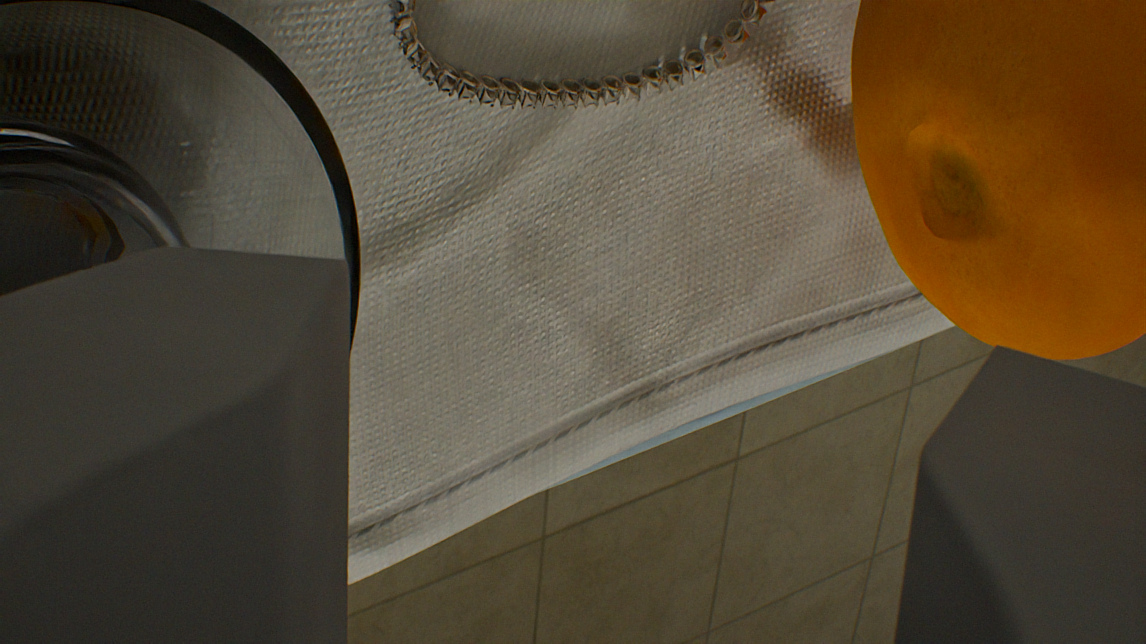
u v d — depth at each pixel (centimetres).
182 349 9.0
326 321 10.2
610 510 188.7
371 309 29.7
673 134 31.0
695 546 199.6
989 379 9.9
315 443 10.0
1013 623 6.9
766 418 193.6
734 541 202.8
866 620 226.3
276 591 9.1
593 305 32.2
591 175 30.6
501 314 31.2
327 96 27.0
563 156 30.0
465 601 185.0
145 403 8.2
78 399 8.1
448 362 31.2
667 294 33.0
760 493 200.3
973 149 27.7
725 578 205.8
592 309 32.2
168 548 8.0
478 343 31.3
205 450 8.2
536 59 28.6
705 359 34.5
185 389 8.4
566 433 33.6
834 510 209.4
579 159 30.2
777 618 215.7
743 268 33.6
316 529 10.2
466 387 31.7
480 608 186.8
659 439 35.6
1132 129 26.5
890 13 28.5
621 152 30.6
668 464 189.4
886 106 28.8
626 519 190.9
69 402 8.1
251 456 8.6
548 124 29.5
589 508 186.9
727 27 30.3
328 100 27.1
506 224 30.2
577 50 29.0
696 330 33.9
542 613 192.4
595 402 33.6
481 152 29.1
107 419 7.9
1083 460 8.9
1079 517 8.1
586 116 29.8
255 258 10.9
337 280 10.7
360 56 26.9
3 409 7.9
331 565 11.1
